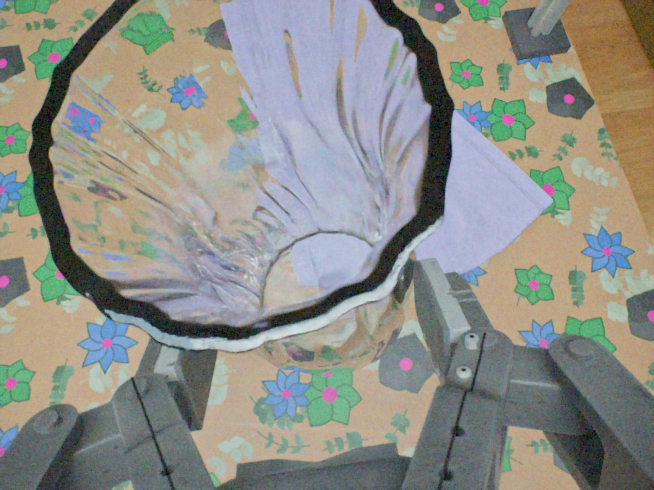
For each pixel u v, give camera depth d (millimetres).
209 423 438
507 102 548
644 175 1540
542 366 114
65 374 446
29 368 447
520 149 531
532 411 113
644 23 1654
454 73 557
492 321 474
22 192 497
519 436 443
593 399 98
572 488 432
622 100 1620
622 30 1704
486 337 115
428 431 90
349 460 95
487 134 535
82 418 118
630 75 1650
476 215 495
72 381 444
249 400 444
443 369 129
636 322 478
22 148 511
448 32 573
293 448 434
